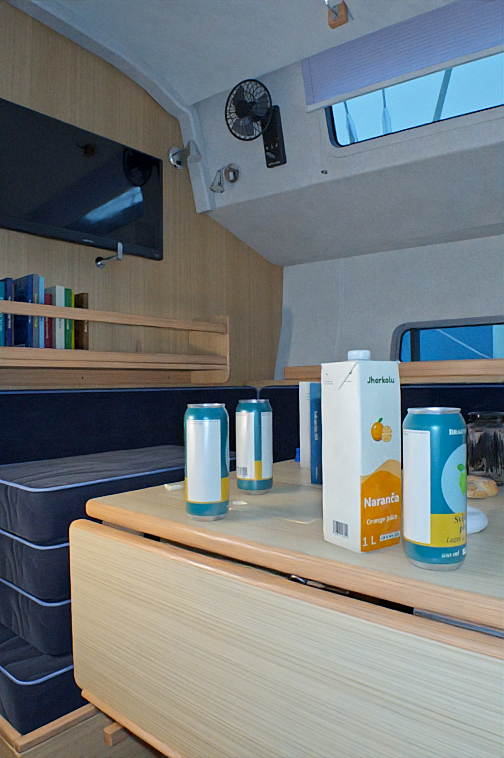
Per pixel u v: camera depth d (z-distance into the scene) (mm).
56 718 867
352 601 528
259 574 610
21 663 901
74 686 895
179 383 1797
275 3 1350
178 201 1824
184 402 1726
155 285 1741
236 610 615
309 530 691
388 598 519
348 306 2093
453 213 1637
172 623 692
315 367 1830
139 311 1689
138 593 741
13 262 1371
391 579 518
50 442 1359
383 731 488
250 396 1983
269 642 582
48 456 1354
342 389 611
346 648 516
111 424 1507
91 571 822
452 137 1365
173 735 693
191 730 669
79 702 901
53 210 1359
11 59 1362
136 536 770
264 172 1724
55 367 1295
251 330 2114
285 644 567
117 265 1626
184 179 1846
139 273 1691
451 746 444
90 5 1401
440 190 1541
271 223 1911
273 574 761
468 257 1832
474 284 1814
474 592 471
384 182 1558
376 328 2006
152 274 1732
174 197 1810
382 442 605
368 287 2048
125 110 1652
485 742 424
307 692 547
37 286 1261
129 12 1424
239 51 1527
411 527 539
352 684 511
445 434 521
